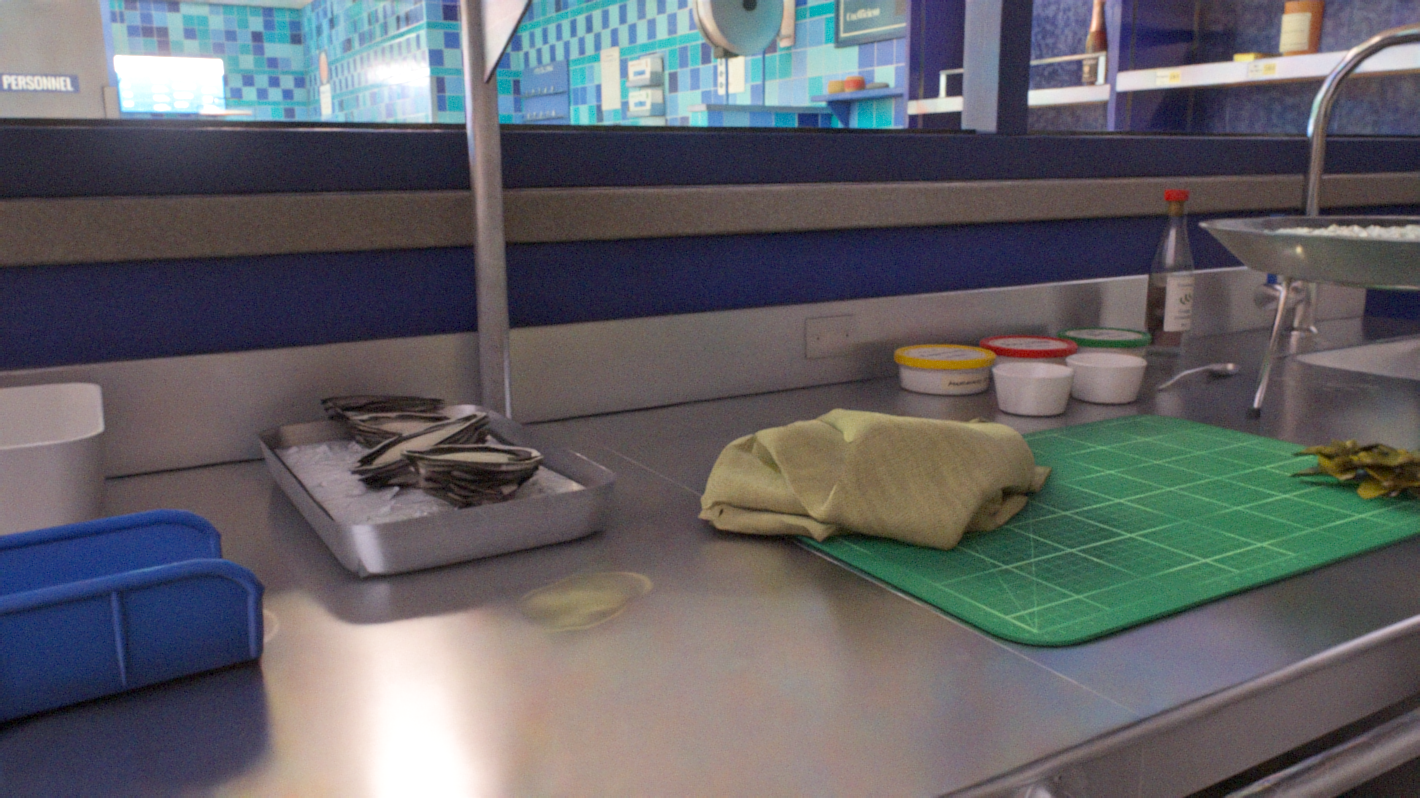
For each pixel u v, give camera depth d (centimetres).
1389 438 88.3
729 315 104.4
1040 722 43.9
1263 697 48.3
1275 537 64.3
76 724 44.4
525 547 63.9
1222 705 46.1
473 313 94.3
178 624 46.5
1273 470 78.3
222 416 83.2
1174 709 44.9
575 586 58.6
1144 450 84.1
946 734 43.0
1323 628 52.5
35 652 43.5
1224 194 140.0
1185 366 120.3
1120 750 43.7
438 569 61.3
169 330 82.6
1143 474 77.6
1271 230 103.6
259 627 48.4
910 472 62.4
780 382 108.7
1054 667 48.7
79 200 77.5
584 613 54.9
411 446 68.7
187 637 46.9
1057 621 52.8
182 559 53.8
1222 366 117.3
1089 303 129.2
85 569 51.5
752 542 65.2
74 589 43.6
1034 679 47.5
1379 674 53.2
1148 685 46.9
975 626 53.1
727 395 105.9
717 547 64.4
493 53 82.1
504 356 89.4
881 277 116.1
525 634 52.6
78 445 56.5
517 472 64.6
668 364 102.0
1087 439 87.6
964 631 52.5
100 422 59.8
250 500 74.4
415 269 91.1
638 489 76.2
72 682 44.8
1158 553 61.9
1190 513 68.9
